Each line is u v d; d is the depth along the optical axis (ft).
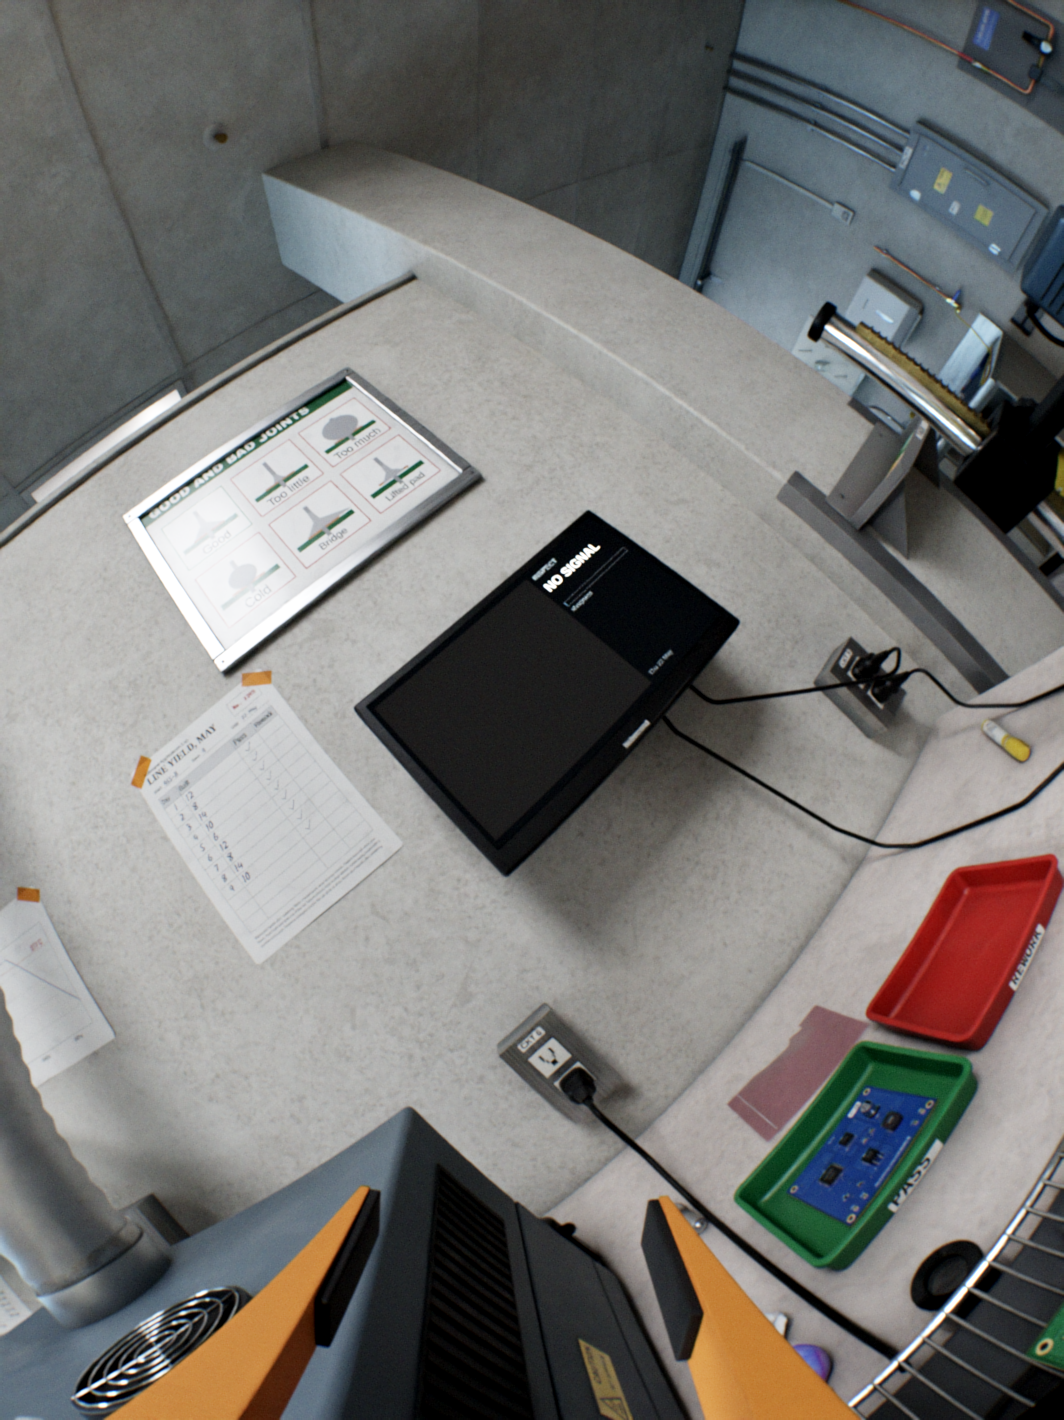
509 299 3.062
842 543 2.260
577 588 2.038
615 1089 1.529
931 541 2.194
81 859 1.942
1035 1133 0.352
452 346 3.227
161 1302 0.480
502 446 2.846
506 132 5.434
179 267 4.278
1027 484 0.787
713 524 2.604
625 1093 1.517
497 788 1.682
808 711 2.154
